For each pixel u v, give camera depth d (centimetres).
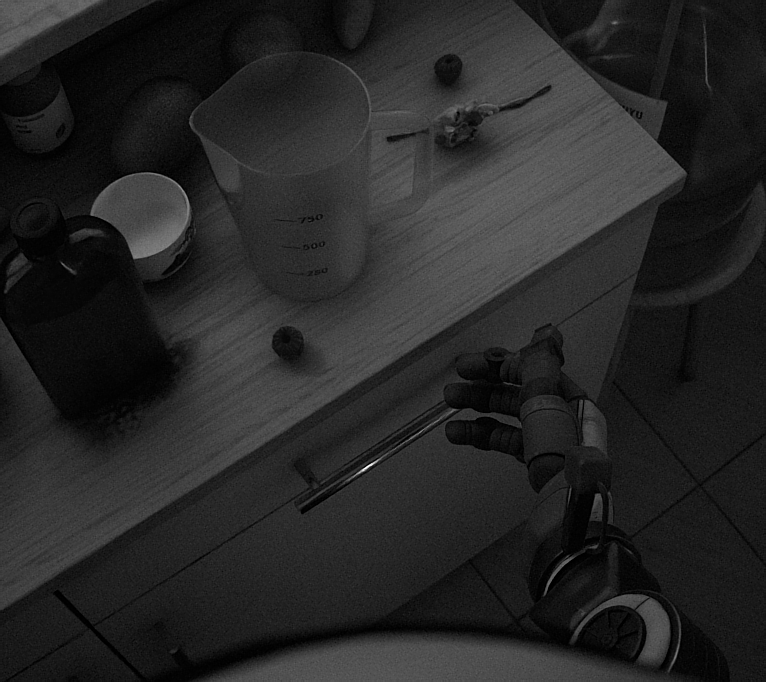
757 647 155.8
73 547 81.2
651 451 169.6
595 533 64.8
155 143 89.8
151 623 102.0
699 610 158.6
